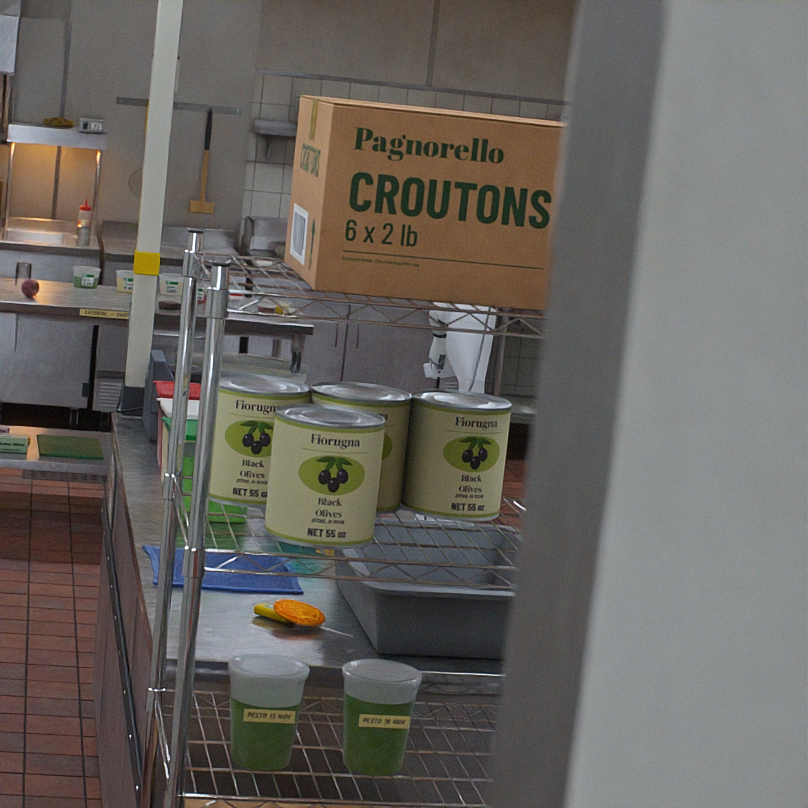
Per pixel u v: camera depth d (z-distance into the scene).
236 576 3.832
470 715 3.337
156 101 5.233
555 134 2.758
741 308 0.699
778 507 0.716
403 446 3.061
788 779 0.737
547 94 10.677
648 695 0.721
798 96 0.689
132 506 4.341
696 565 0.714
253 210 10.513
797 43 0.685
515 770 0.801
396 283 2.758
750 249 0.696
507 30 10.573
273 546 4.123
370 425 2.786
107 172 10.335
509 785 0.808
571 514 0.749
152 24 10.233
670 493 0.707
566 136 0.794
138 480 4.608
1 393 9.638
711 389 0.703
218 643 3.398
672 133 0.683
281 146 10.476
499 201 2.761
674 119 0.682
